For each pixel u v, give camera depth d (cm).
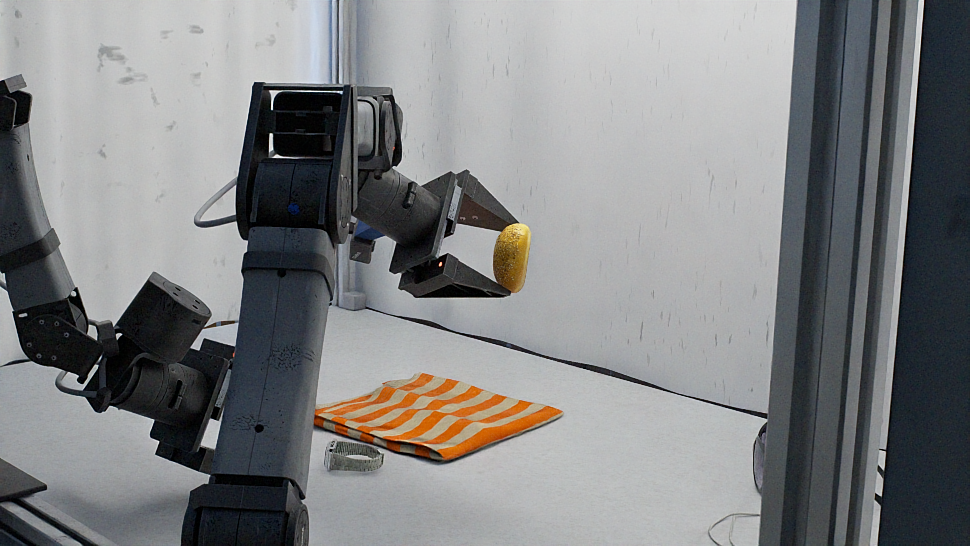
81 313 129.2
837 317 43.6
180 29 199.3
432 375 181.4
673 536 132.3
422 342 204.7
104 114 192.7
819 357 45.0
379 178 127.1
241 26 206.6
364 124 113.1
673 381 181.6
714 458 155.3
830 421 44.3
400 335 208.6
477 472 149.0
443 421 160.7
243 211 98.4
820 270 44.6
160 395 129.2
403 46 212.2
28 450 152.2
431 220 132.6
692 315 177.9
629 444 159.6
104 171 194.3
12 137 120.8
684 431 165.0
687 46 172.9
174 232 204.8
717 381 176.7
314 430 162.0
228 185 126.1
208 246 209.5
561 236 193.6
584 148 189.1
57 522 122.0
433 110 210.9
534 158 195.7
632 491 144.3
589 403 175.6
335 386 180.5
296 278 95.9
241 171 98.8
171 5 197.7
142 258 200.8
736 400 175.1
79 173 191.7
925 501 46.6
